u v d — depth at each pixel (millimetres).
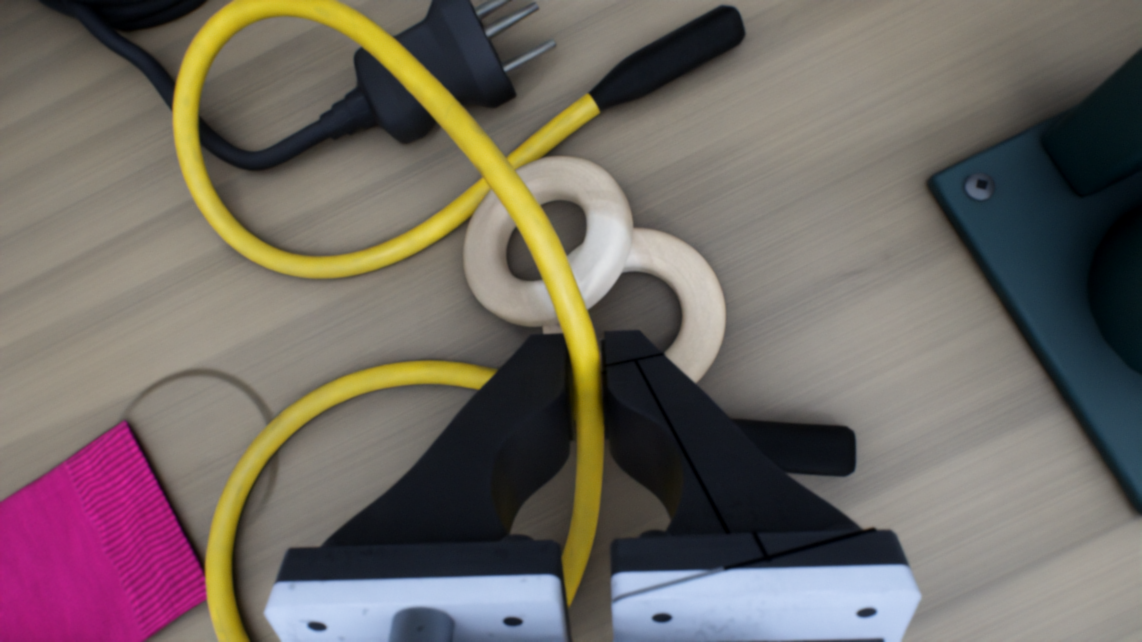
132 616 202
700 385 197
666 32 220
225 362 218
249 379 216
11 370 227
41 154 242
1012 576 178
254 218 226
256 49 239
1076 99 199
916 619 179
